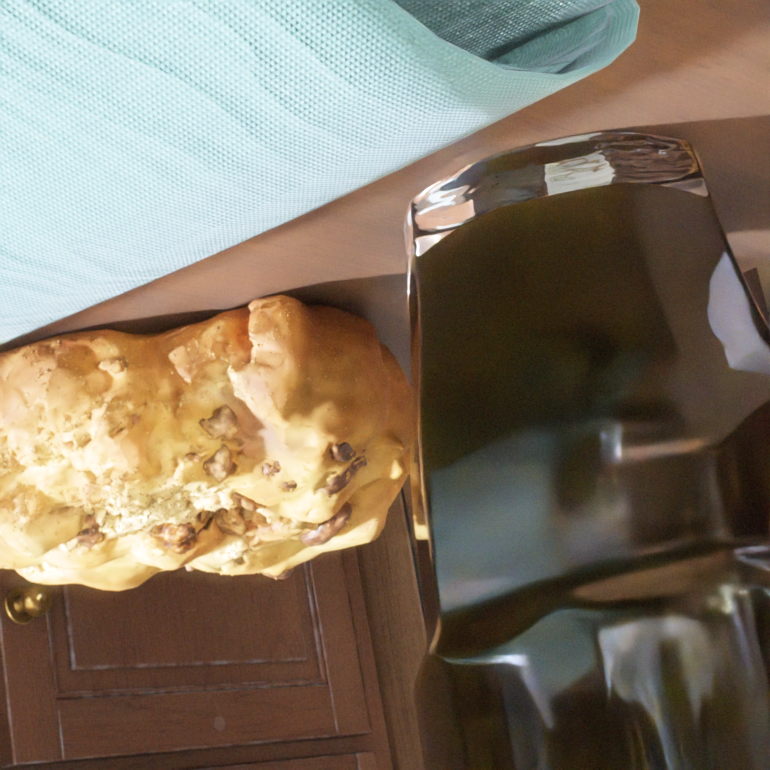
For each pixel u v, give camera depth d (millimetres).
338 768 1993
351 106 210
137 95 206
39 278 239
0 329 258
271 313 341
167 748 1812
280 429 341
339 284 349
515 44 249
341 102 208
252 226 239
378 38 200
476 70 208
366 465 361
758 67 292
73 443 336
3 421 336
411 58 203
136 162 215
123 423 333
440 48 202
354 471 358
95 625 1795
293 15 196
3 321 252
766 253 386
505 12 240
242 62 202
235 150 214
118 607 1826
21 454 338
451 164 304
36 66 203
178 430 338
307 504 358
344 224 320
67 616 1774
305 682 2001
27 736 1684
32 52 201
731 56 286
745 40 281
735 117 310
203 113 208
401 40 200
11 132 211
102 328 345
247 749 1926
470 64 207
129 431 332
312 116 210
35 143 213
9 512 342
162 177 218
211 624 1919
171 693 1841
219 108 208
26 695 1699
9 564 370
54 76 204
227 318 344
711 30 276
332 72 204
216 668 1911
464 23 241
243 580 1979
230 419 340
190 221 229
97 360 339
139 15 196
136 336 347
